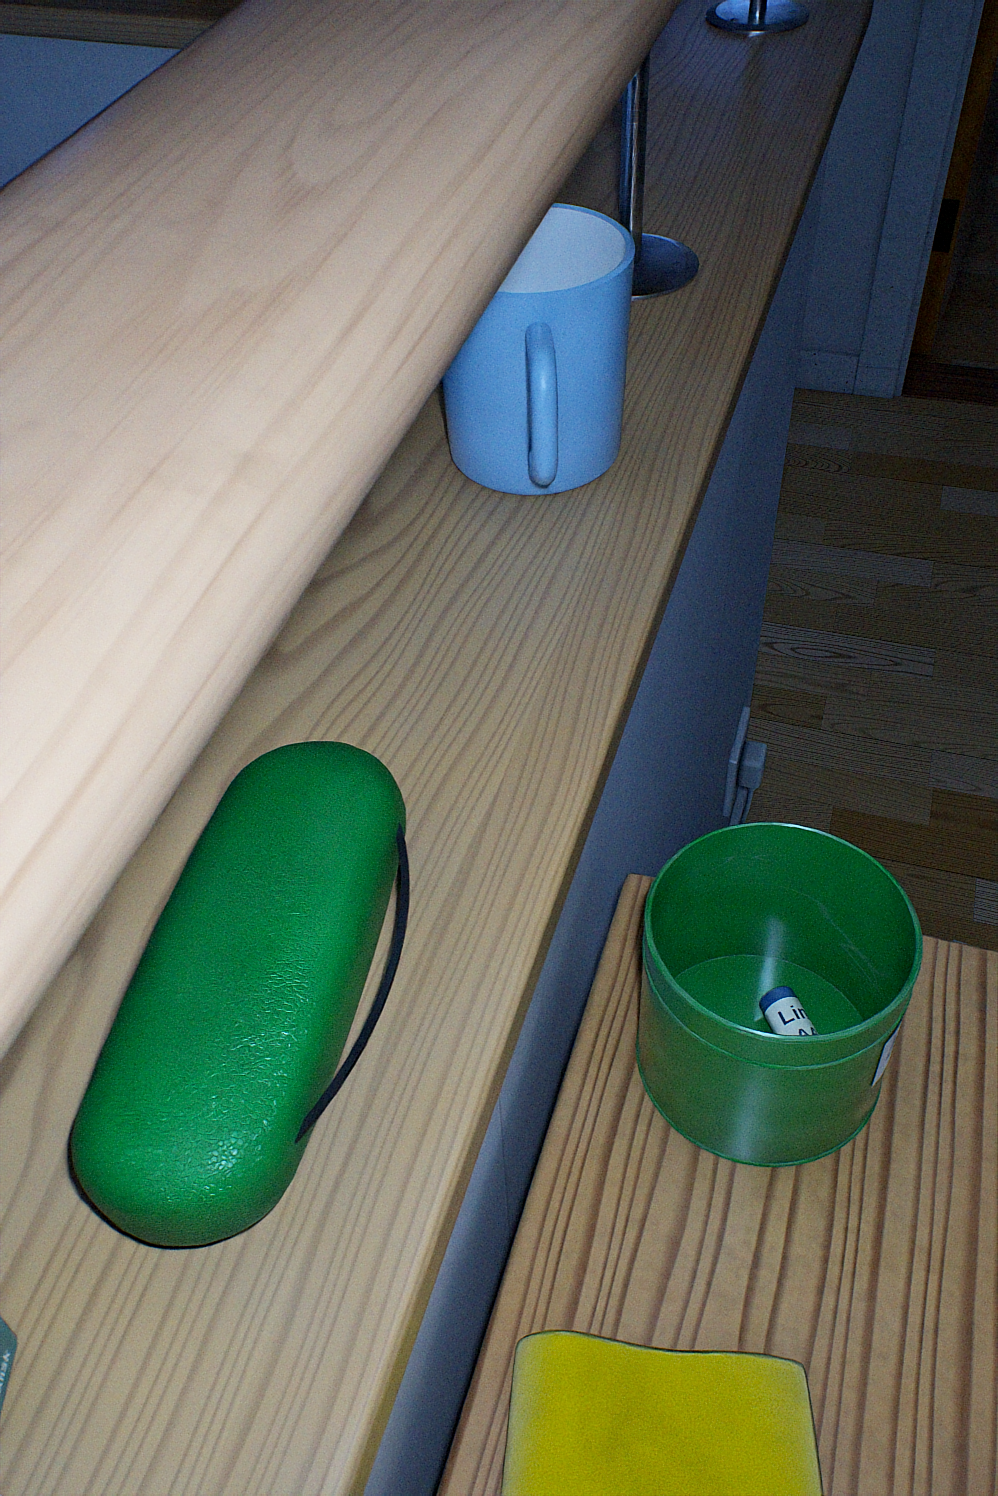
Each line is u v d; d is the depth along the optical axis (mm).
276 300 244
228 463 213
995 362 2347
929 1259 456
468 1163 361
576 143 339
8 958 161
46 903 167
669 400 613
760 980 532
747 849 492
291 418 225
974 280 2558
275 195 272
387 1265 334
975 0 1846
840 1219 466
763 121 835
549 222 552
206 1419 310
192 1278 334
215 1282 333
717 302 676
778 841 489
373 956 382
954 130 1973
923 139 1982
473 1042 377
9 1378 317
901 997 429
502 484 560
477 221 286
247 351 232
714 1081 452
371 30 337
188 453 211
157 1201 315
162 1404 313
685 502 557
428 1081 369
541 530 547
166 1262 337
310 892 367
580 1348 421
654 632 517
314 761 405
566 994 581
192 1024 340
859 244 2127
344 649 499
